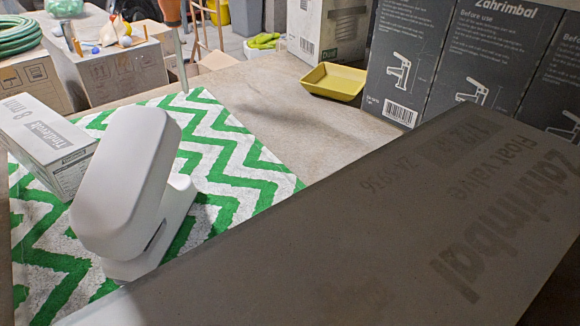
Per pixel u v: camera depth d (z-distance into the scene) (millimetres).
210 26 3808
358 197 182
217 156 361
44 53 1221
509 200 182
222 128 404
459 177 197
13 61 1168
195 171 341
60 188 292
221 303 133
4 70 1146
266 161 356
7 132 311
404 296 138
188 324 126
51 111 342
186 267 145
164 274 142
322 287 140
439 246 158
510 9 282
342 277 144
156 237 253
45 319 220
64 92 1301
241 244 155
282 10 3508
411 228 167
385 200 181
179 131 255
